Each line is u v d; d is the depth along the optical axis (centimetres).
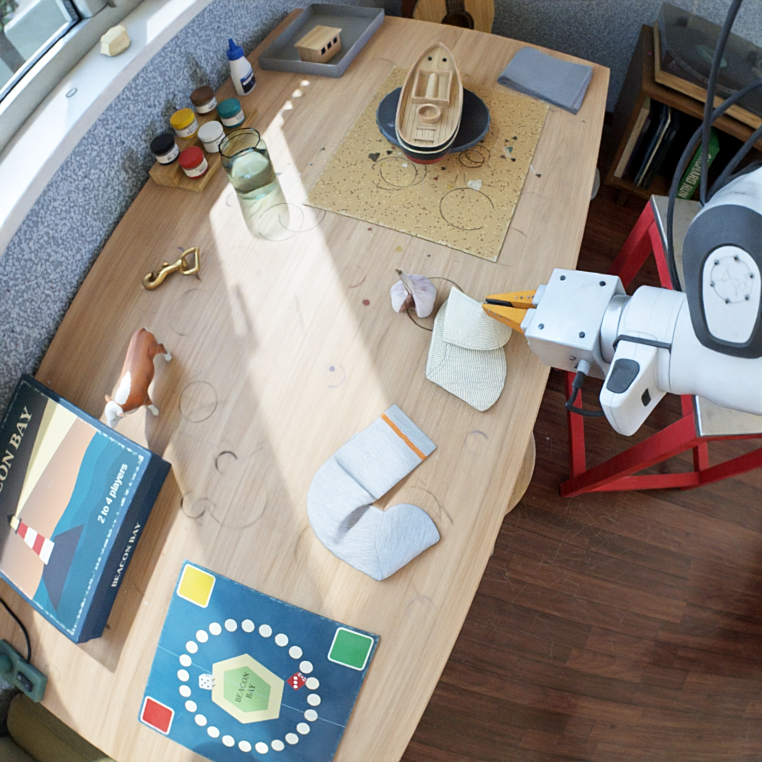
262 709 49.8
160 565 56.6
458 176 71.4
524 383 60.9
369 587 54.6
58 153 52.3
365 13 87.0
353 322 65.1
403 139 65.6
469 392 59.5
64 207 63.2
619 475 89.1
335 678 50.9
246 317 66.5
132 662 52.4
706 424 57.1
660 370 37.2
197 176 73.8
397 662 51.5
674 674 107.3
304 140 76.4
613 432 131.9
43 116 54.7
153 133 75.5
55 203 61.1
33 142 52.8
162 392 64.0
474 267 66.5
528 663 113.9
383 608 53.7
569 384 123.3
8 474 55.4
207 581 55.4
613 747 102.1
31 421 57.6
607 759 101.0
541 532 125.1
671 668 108.1
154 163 79.3
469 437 59.3
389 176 72.1
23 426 57.5
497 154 72.5
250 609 54.1
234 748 48.1
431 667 51.0
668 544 120.2
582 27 133.3
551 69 78.7
